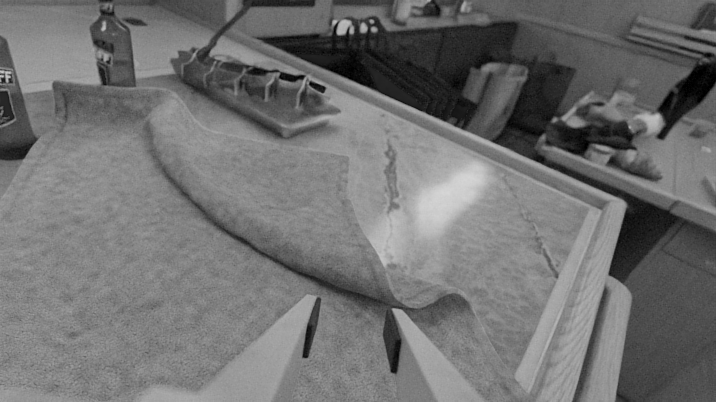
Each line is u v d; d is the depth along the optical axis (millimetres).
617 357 404
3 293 249
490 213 463
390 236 392
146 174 396
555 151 1148
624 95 1492
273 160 464
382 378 258
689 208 996
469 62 2027
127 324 257
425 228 414
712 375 1505
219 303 284
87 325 250
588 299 341
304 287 311
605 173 1087
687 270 1096
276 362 79
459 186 504
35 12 786
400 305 288
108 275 286
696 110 2073
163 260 307
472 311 305
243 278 307
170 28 867
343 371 257
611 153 1110
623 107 1501
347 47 793
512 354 299
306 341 119
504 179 544
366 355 270
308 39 1108
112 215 339
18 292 255
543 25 2374
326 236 325
